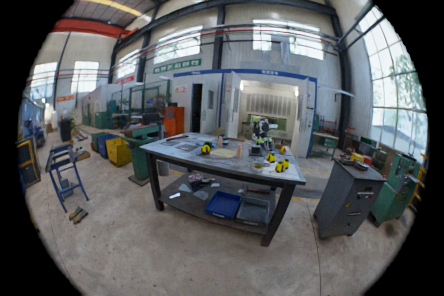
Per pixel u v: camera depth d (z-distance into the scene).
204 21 6.456
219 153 1.181
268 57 5.445
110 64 10.089
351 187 0.745
